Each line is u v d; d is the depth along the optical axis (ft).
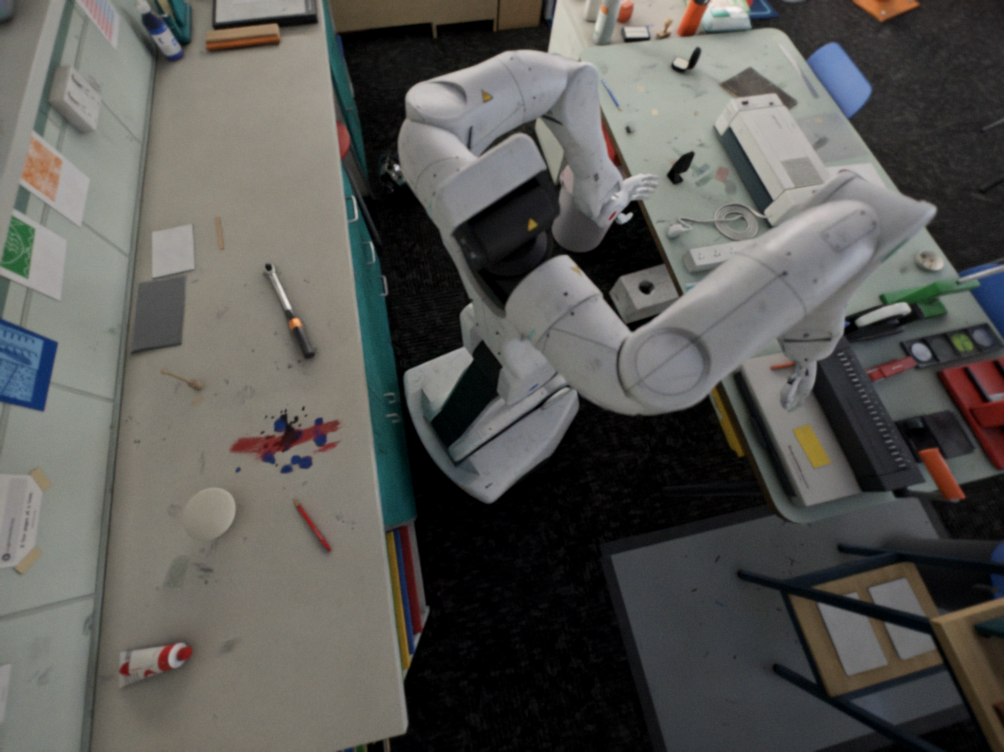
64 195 2.616
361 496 2.585
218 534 2.324
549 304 1.335
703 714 4.331
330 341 2.952
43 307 2.338
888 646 3.904
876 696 4.419
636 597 4.710
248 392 2.805
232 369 2.860
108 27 3.337
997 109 7.806
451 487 5.097
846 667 3.821
